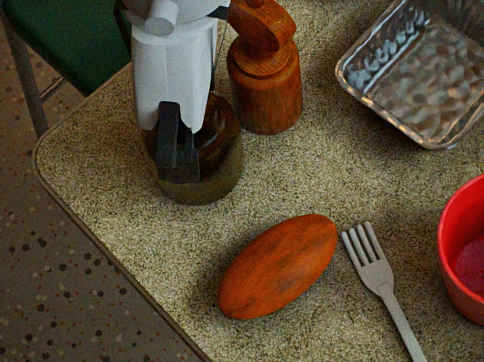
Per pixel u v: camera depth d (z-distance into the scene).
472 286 0.830
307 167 0.892
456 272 0.836
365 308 0.839
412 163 0.886
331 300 0.844
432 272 0.846
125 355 1.605
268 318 0.842
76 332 1.626
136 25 0.698
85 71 1.251
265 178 0.891
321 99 0.917
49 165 0.913
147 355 1.602
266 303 0.810
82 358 1.608
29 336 1.629
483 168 0.879
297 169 0.892
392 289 0.837
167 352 1.601
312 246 0.821
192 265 0.865
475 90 0.907
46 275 1.667
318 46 0.939
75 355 1.611
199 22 0.695
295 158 0.897
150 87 0.722
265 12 0.771
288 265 0.813
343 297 0.844
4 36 1.855
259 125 0.891
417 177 0.880
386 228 0.865
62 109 1.785
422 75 0.917
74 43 1.268
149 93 0.728
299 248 0.818
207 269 0.863
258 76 0.830
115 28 1.271
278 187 0.887
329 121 0.908
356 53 0.881
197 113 0.745
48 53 1.275
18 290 1.661
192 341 0.841
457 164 0.882
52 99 1.795
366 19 0.946
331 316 0.839
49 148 0.920
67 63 1.260
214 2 0.683
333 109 0.912
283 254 0.816
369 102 0.861
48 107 1.789
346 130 0.903
